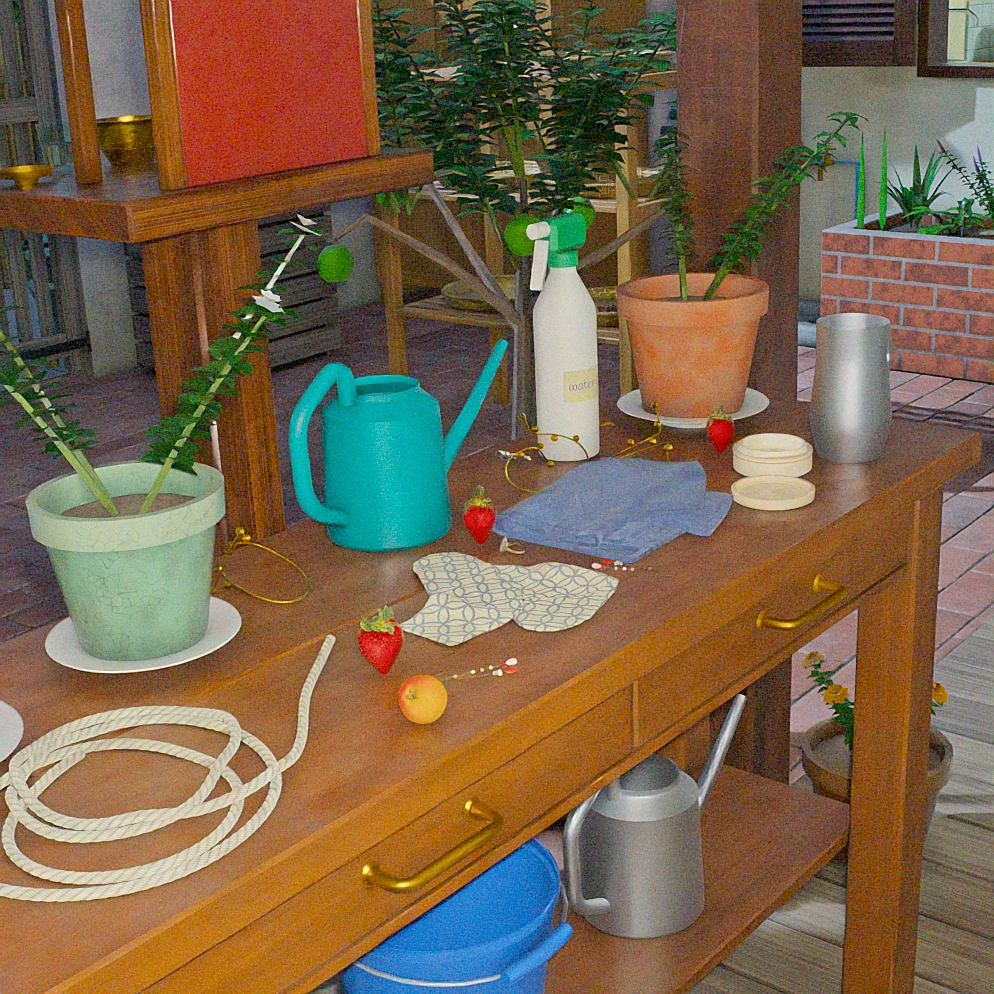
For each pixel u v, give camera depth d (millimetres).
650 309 1705
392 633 1169
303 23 1610
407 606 1312
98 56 5265
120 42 5324
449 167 2340
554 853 2402
